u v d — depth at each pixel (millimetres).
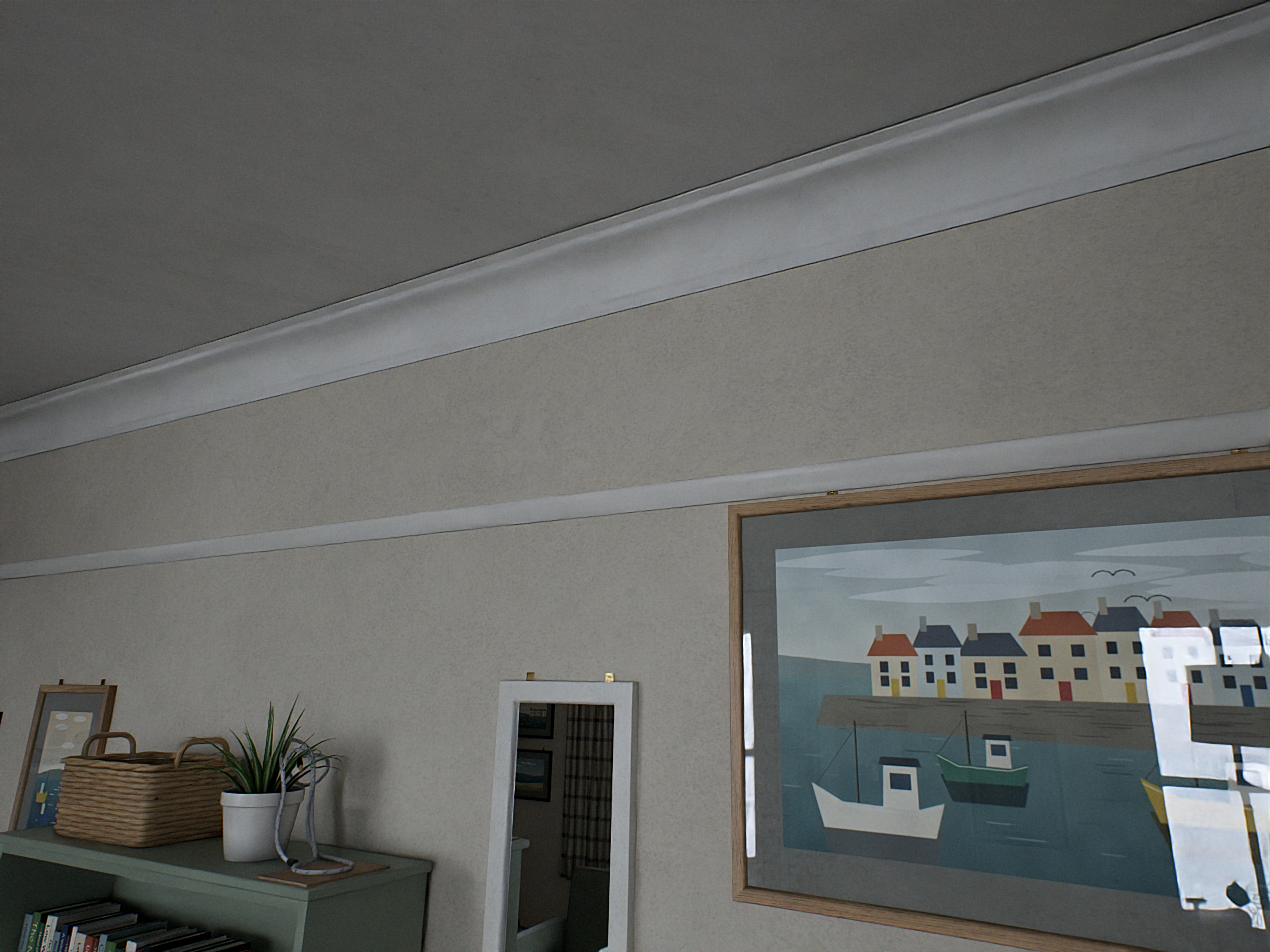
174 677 2146
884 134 1330
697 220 1539
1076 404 1202
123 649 2292
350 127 1354
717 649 1396
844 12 1109
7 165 1484
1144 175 1224
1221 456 1080
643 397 1599
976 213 1338
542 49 1181
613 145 1382
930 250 1372
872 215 1417
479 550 1720
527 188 1504
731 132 1344
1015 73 1212
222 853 1621
